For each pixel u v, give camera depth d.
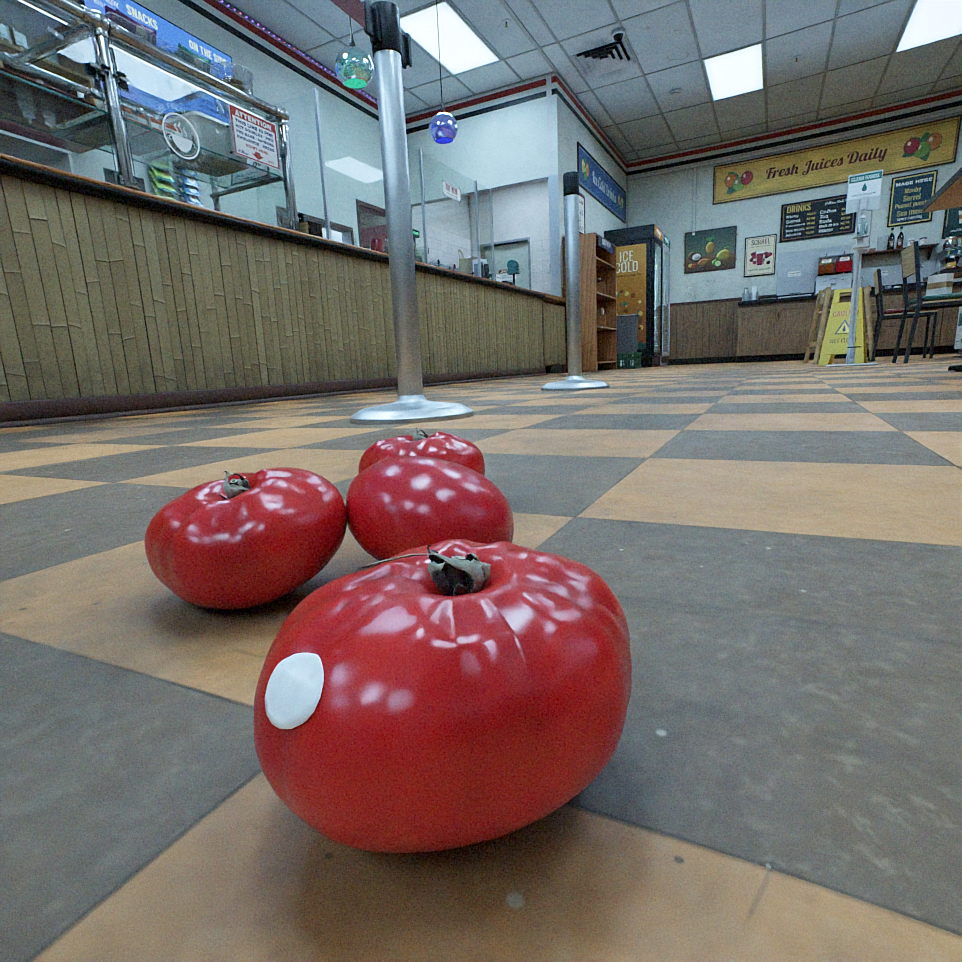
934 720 0.197
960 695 0.210
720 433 0.937
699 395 1.871
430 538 0.295
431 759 0.121
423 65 6.271
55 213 2.060
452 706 0.124
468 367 4.836
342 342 3.431
